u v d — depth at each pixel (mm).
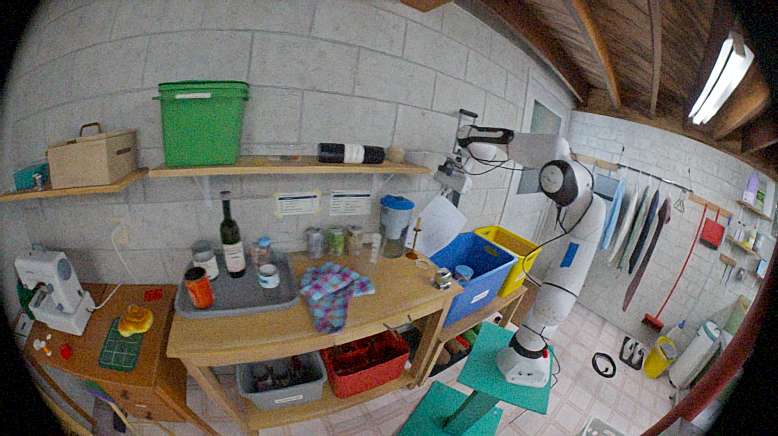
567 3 555
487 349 684
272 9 574
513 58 1213
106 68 312
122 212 493
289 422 680
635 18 501
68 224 320
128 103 416
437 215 983
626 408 540
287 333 522
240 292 616
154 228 585
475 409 671
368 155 742
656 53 455
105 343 258
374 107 892
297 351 553
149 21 352
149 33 374
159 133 520
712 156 557
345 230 1011
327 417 838
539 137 563
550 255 2209
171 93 381
